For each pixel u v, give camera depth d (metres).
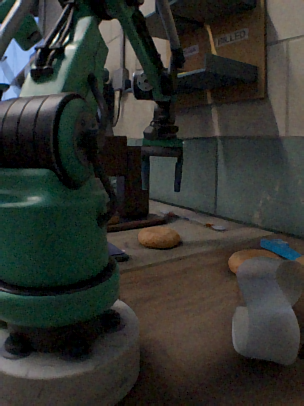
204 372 0.274
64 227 0.213
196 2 0.703
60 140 0.207
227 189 0.875
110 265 0.263
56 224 0.210
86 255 0.227
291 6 0.642
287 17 0.656
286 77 0.683
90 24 0.262
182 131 1.015
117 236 0.716
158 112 0.596
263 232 0.750
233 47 0.787
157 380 0.264
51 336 0.225
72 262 0.220
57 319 0.211
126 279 0.485
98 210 0.236
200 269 0.526
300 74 0.653
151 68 0.441
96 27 0.271
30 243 0.209
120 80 1.250
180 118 1.017
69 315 0.214
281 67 0.690
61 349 0.229
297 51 0.650
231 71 0.689
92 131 0.225
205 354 0.302
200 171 0.961
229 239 0.696
